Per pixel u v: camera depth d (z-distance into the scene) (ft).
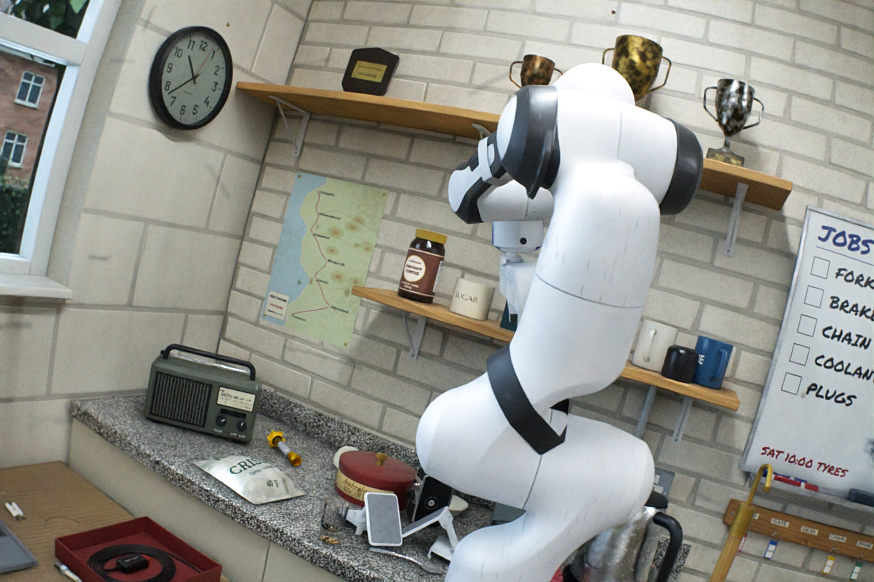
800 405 4.141
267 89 5.254
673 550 3.436
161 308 5.427
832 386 4.046
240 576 3.915
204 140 5.351
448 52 5.405
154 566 3.645
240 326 6.144
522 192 3.292
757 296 4.362
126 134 4.559
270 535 3.754
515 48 5.173
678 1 4.623
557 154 1.976
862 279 3.981
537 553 2.067
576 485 2.042
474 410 2.106
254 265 6.110
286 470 4.701
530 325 2.007
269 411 5.850
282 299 5.940
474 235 5.259
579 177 1.936
